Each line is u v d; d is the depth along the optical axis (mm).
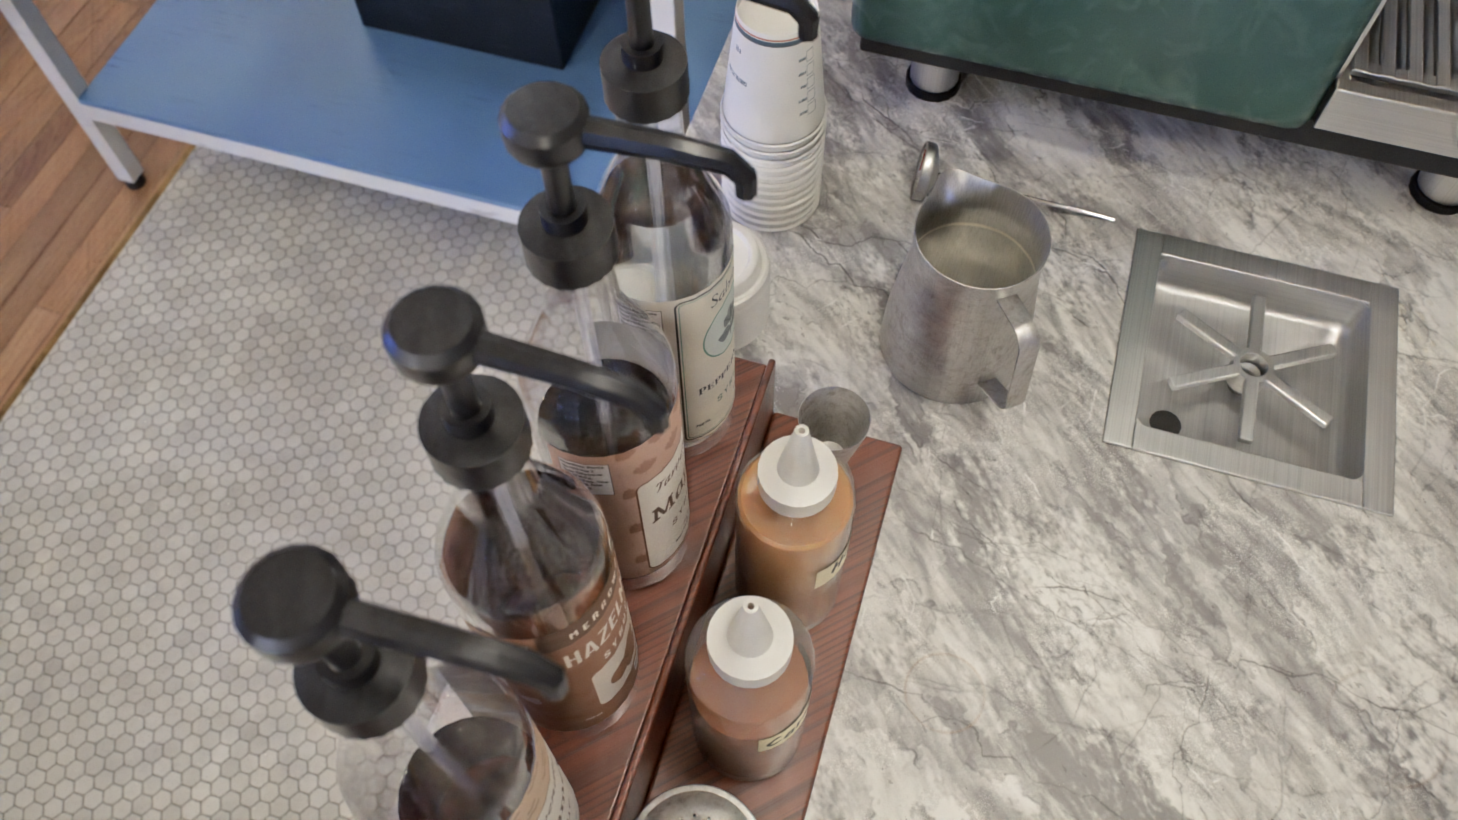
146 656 1689
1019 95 968
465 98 1918
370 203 2107
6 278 2029
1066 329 852
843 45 999
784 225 895
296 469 1839
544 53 1926
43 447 1861
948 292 728
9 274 2033
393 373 1926
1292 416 851
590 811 617
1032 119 955
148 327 1975
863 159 935
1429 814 681
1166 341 884
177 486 1825
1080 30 818
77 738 1631
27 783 1600
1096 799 686
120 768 1610
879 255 886
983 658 729
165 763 1613
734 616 557
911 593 751
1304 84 799
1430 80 803
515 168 1842
